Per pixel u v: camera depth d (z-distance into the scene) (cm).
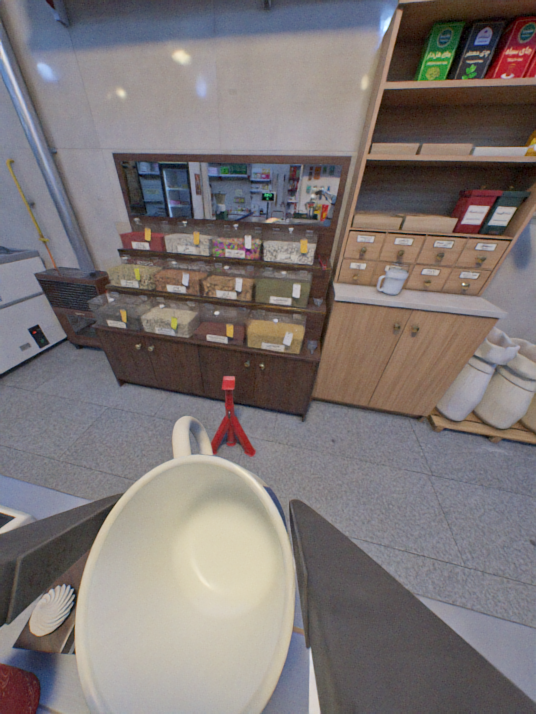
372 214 134.1
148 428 150.4
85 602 8.6
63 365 200.6
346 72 106.9
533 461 140.3
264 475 127.6
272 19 102.8
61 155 152.6
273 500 9.9
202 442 16.5
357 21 98.4
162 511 13.6
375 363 140.9
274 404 155.1
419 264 123.8
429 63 92.0
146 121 132.9
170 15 108.4
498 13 82.0
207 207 150.0
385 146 102.5
